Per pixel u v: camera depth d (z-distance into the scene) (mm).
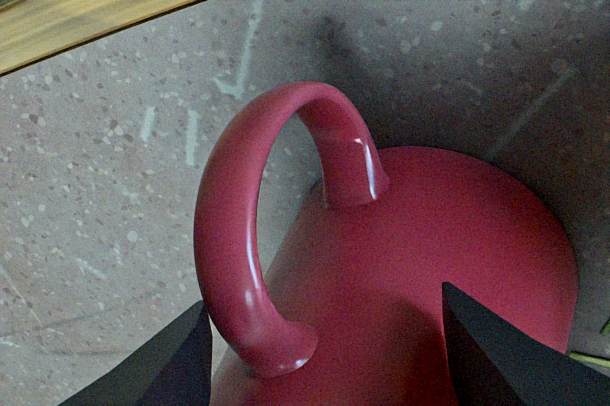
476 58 261
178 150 297
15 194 319
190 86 280
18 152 306
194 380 211
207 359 223
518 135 275
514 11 250
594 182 281
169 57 275
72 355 368
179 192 308
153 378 186
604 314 313
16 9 271
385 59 265
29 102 292
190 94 282
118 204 315
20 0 270
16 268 342
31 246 334
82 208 318
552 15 249
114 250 329
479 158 282
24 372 380
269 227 311
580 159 277
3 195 320
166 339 204
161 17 266
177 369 199
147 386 183
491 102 269
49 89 288
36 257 337
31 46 278
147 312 346
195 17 265
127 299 343
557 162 279
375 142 284
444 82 267
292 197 302
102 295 344
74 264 336
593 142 273
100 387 183
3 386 389
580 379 181
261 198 304
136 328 352
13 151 306
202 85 280
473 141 279
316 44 265
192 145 295
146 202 312
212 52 272
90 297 346
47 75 285
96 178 309
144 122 291
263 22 263
